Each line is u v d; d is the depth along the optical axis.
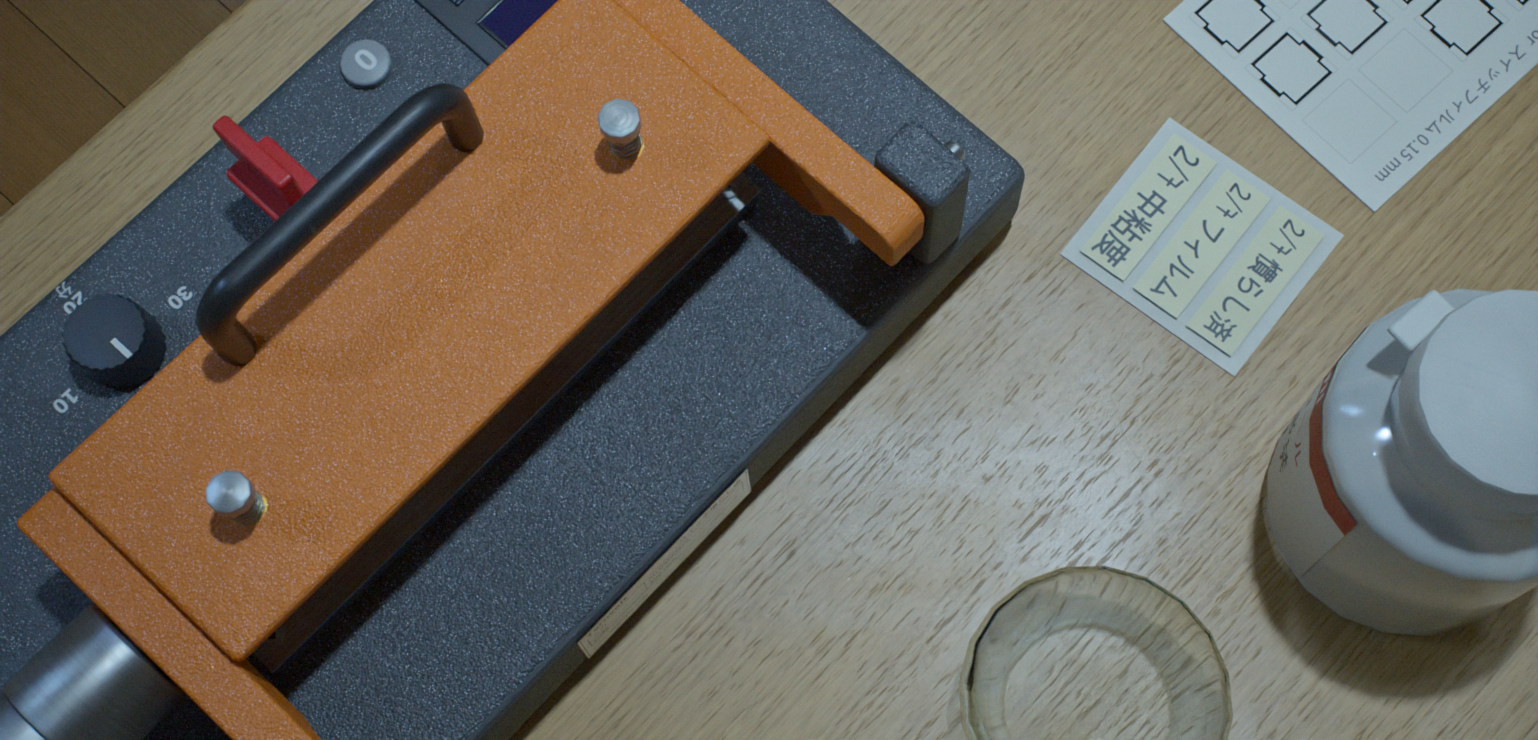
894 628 0.455
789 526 0.462
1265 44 0.491
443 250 0.408
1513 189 0.481
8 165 1.335
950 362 0.472
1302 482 0.425
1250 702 0.449
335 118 0.459
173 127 0.492
